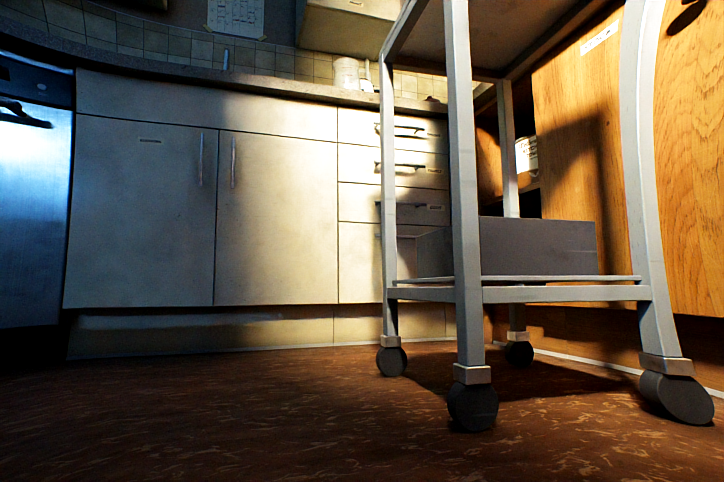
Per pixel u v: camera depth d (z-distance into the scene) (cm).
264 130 125.3
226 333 120.9
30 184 105.5
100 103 111.5
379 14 172.6
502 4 77.4
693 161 73.5
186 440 49.4
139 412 60.8
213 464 42.6
